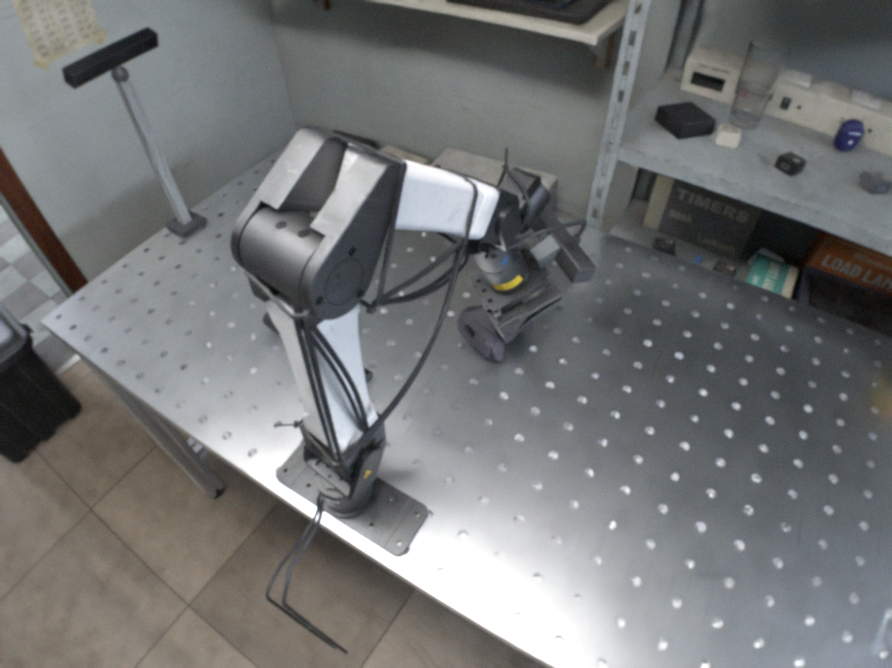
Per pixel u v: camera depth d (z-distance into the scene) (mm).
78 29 1274
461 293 889
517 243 606
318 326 389
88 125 1423
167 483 1457
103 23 1327
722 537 611
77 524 1366
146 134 856
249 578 1287
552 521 630
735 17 1059
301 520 1390
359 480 557
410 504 636
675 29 1099
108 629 1188
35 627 1174
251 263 375
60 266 1514
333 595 1263
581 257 671
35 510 1387
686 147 935
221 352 808
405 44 1579
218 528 1373
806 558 589
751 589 569
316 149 370
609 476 668
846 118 941
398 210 375
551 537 618
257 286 382
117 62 757
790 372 772
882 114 902
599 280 906
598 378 770
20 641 1145
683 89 1089
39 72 1239
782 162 876
